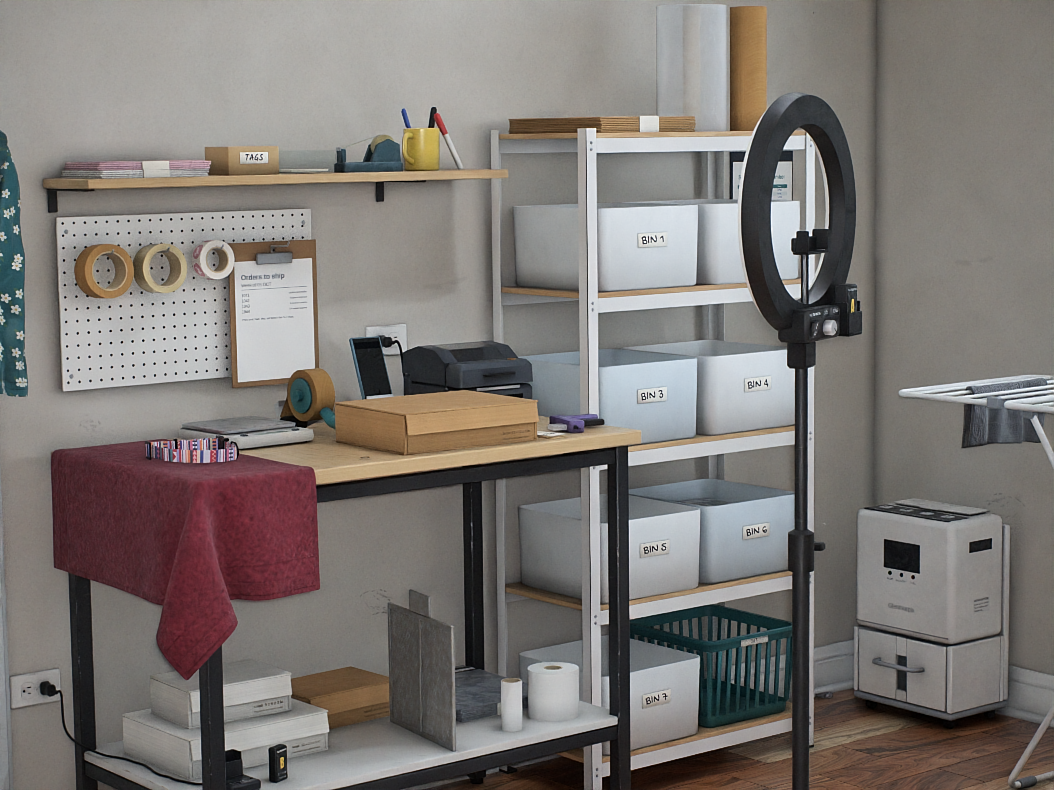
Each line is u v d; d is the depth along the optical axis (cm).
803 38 591.0
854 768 541.1
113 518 439.1
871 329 616.8
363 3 503.0
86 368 465.0
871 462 621.2
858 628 594.5
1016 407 504.2
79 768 466.0
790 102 309.8
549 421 487.9
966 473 596.1
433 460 447.3
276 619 502.0
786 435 545.7
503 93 530.0
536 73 535.7
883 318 614.8
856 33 603.4
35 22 453.6
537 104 536.7
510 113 531.8
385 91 508.8
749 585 541.9
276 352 491.0
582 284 502.8
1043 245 570.0
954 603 568.7
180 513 419.1
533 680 485.3
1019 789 522.1
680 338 572.2
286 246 483.9
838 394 610.6
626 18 552.0
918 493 610.0
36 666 465.6
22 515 460.8
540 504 541.0
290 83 492.7
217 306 483.5
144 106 470.7
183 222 476.5
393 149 493.3
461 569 533.8
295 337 493.8
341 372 507.5
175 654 410.6
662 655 545.6
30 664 464.7
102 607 474.2
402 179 489.3
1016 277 577.6
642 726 523.4
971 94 584.3
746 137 529.0
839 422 611.8
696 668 533.0
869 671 592.1
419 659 471.6
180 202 477.9
